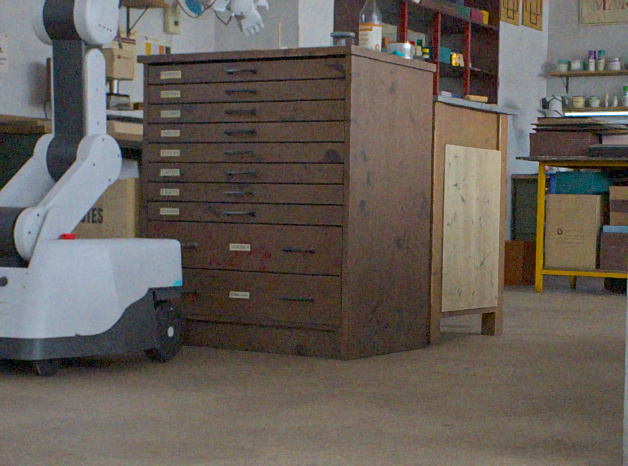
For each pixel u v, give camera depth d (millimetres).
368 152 4014
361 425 2769
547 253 7843
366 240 4030
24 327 3333
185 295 4257
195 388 3274
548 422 2872
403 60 4148
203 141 4191
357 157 3961
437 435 2667
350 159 3927
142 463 2299
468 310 4711
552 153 7658
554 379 3638
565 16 11284
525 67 11010
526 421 2878
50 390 3175
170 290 3761
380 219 4097
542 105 10459
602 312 6288
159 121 4275
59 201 3520
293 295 4050
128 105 6549
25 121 5912
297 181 4022
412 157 4253
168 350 3798
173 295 3772
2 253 3440
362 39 4333
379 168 4076
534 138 7701
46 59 6512
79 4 3612
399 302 4227
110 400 3036
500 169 4868
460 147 4580
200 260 4220
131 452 2399
